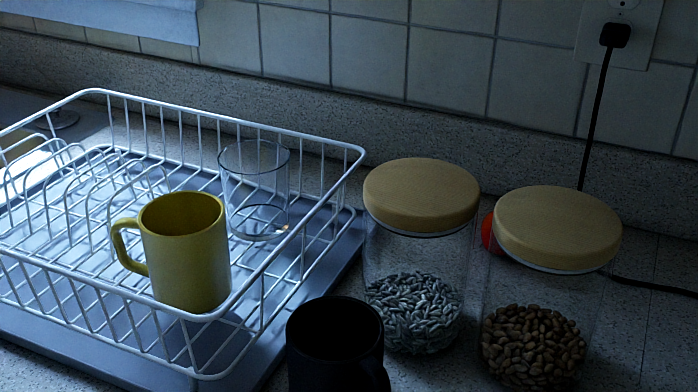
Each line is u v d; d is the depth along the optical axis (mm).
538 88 823
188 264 628
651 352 668
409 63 880
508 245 549
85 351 662
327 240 777
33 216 859
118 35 1071
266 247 805
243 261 782
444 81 871
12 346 673
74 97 909
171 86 1059
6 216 859
